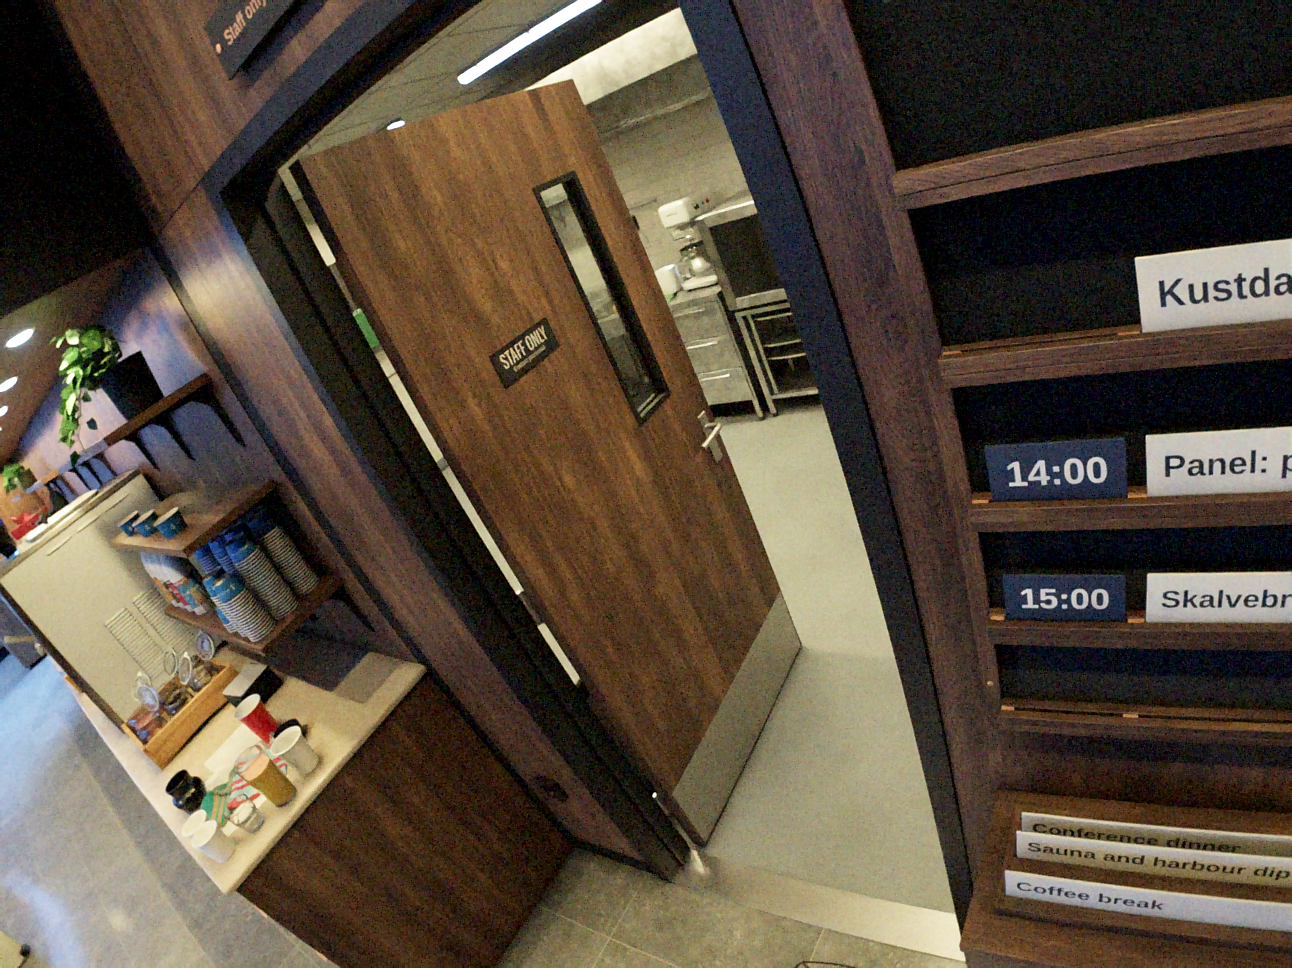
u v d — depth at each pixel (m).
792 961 1.592
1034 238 0.502
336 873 1.489
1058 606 0.664
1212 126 0.356
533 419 1.521
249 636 1.542
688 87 3.929
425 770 1.740
